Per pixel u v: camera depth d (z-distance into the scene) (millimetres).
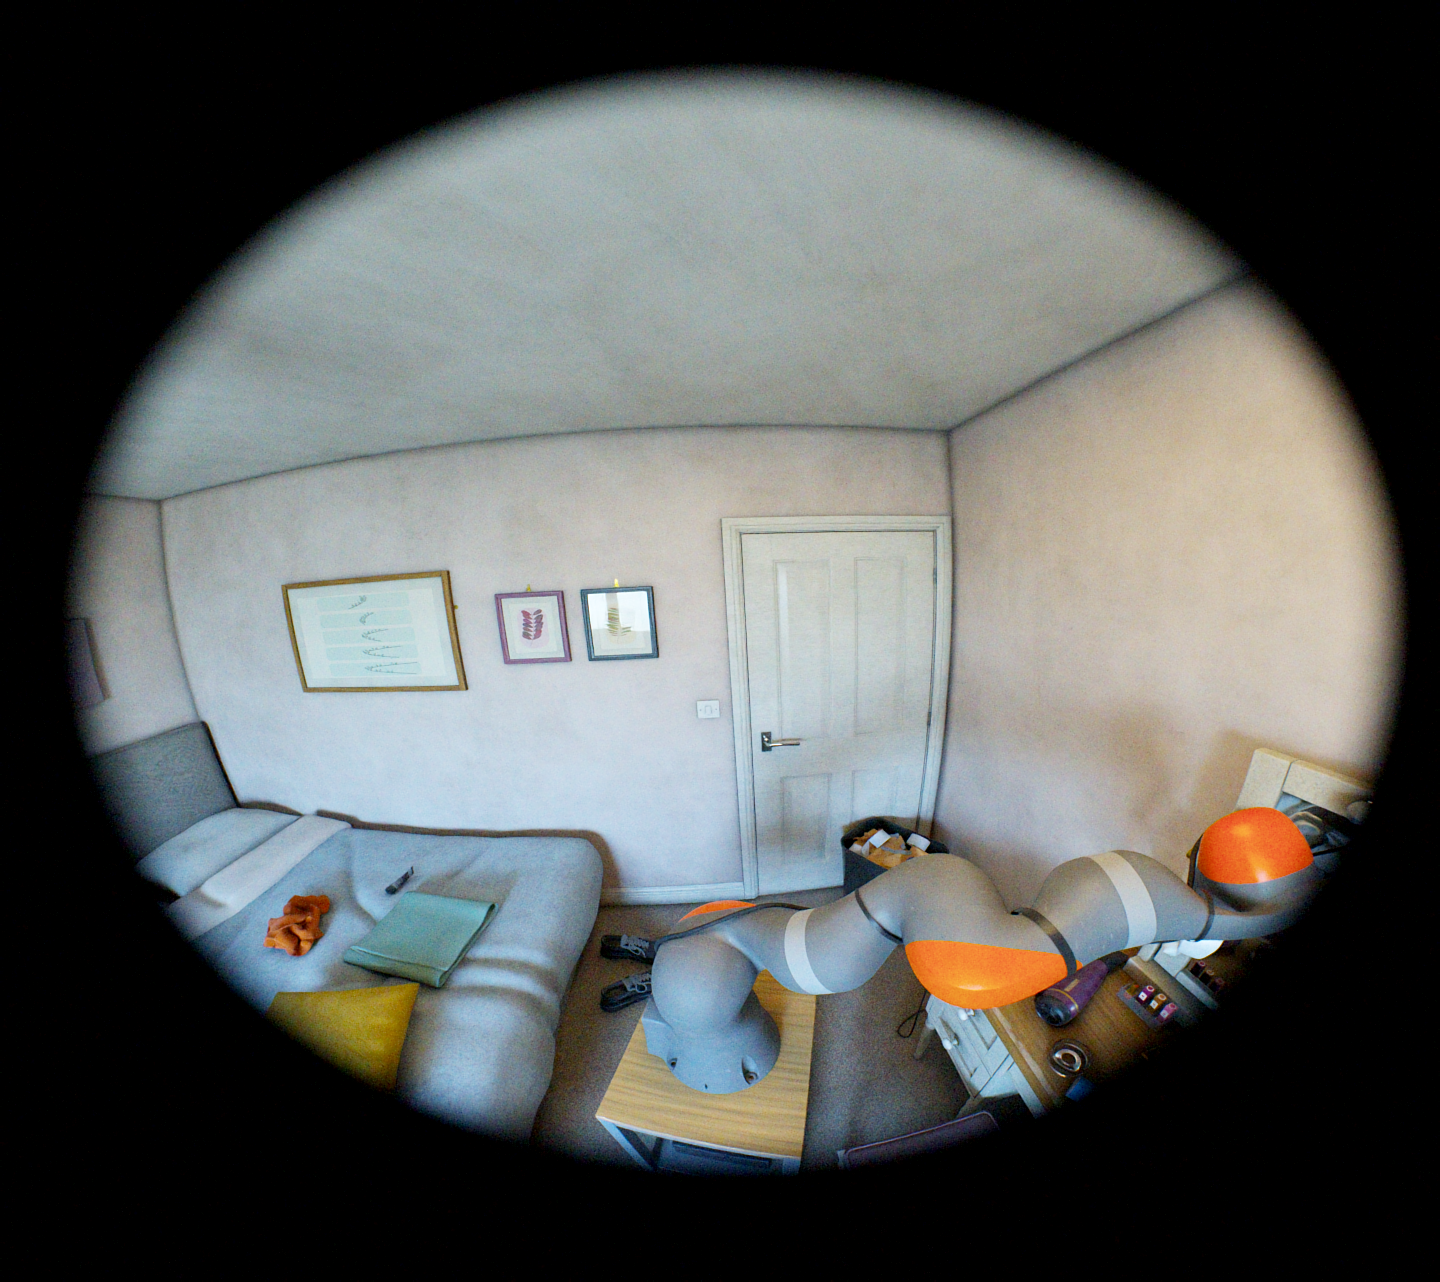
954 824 1557
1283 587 479
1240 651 560
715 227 471
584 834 1620
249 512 1287
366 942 832
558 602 1442
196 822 1212
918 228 458
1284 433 430
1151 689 754
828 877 1751
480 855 1376
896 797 1704
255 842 1220
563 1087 797
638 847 1648
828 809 1687
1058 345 759
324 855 1223
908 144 305
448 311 597
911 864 490
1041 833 1068
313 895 981
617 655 1490
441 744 1510
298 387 729
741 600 1497
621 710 1540
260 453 1050
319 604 1369
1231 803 548
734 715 1559
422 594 1401
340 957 779
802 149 326
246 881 952
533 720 1522
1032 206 376
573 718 1532
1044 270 513
